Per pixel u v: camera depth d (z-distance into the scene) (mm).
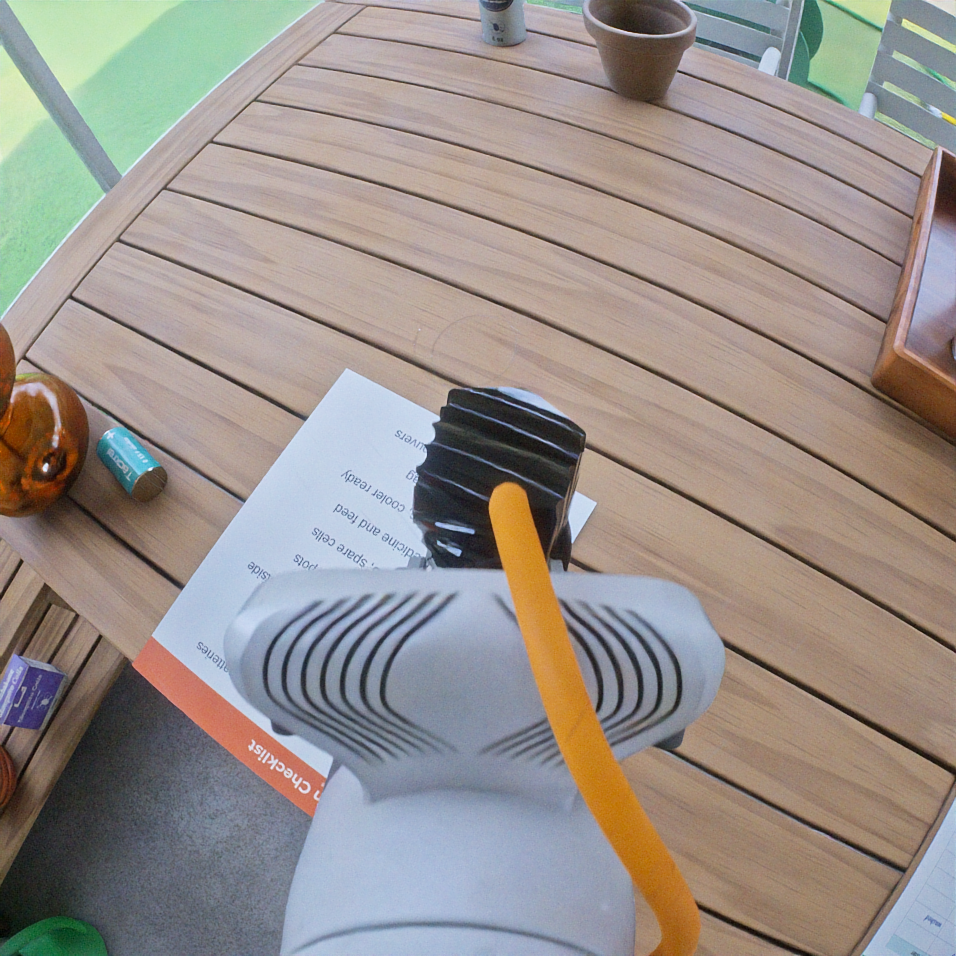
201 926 1065
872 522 420
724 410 469
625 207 547
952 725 358
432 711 117
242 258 597
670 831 379
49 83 891
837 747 374
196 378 556
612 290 519
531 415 233
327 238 591
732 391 473
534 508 219
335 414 519
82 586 507
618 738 116
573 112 603
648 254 526
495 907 98
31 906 1114
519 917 97
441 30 692
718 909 353
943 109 661
